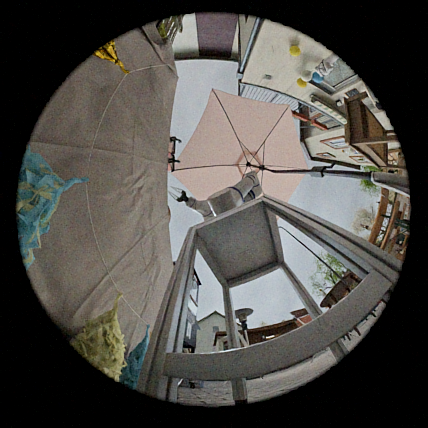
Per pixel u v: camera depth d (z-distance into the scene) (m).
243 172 2.356
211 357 0.078
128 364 0.107
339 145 3.696
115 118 0.183
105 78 0.101
